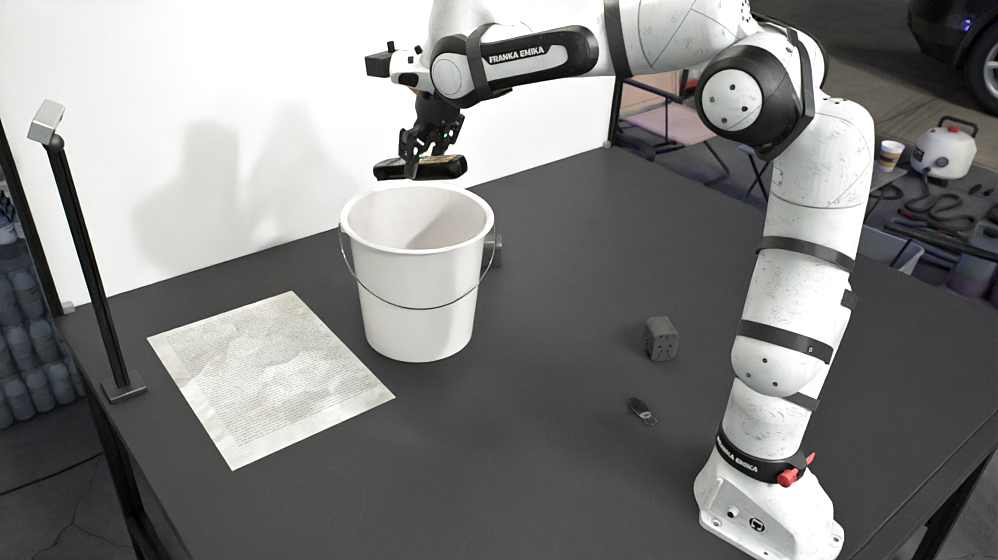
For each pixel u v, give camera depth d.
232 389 1.340
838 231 0.881
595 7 0.944
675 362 1.471
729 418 1.089
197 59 1.464
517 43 0.966
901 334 1.593
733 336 1.555
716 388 1.411
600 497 1.173
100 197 1.462
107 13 1.332
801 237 0.894
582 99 2.235
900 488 1.224
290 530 1.092
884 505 1.192
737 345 0.942
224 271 1.664
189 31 1.432
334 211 1.832
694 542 1.111
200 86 1.491
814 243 0.886
